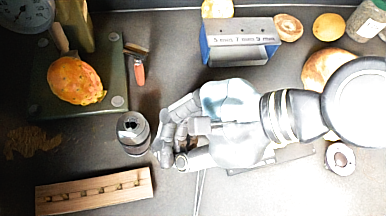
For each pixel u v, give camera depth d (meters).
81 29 0.460
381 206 0.466
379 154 0.519
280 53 0.617
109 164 0.446
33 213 0.391
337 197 0.465
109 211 0.410
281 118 0.245
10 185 0.406
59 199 0.390
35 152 0.438
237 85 0.289
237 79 0.296
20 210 0.391
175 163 0.350
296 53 0.623
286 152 0.479
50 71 0.400
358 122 0.193
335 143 0.483
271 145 0.479
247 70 0.581
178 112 0.317
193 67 0.567
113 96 0.489
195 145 0.385
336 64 0.573
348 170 0.457
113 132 0.474
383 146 0.185
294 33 0.617
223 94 0.285
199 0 0.636
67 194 0.404
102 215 0.406
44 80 0.487
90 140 0.462
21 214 0.388
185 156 0.339
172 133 0.336
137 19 0.613
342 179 0.483
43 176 0.421
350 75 0.198
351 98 0.195
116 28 0.592
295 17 0.686
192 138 0.382
